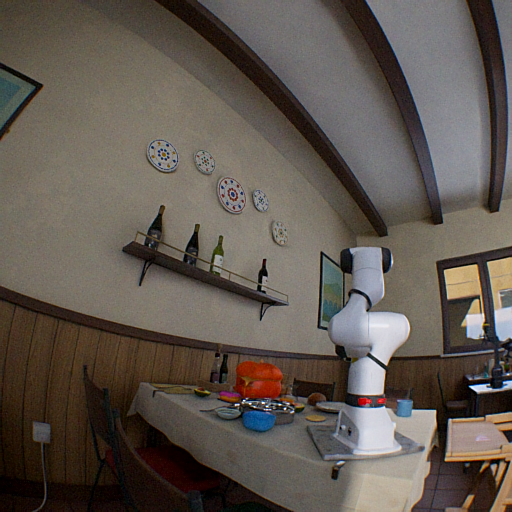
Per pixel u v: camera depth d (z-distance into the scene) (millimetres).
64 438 761
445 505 674
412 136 1881
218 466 599
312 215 2899
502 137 1465
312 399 1110
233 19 1319
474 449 352
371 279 734
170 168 1489
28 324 798
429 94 1555
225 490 1147
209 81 1860
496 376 1268
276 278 2151
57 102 980
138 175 1344
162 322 1310
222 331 1612
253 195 2070
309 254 2667
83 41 1073
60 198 993
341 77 1661
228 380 1563
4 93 720
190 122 1715
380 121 1978
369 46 1268
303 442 577
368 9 992
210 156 1772
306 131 2107
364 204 3007
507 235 2269
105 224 1161
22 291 804
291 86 1831
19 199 834
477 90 1304
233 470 564
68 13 945
